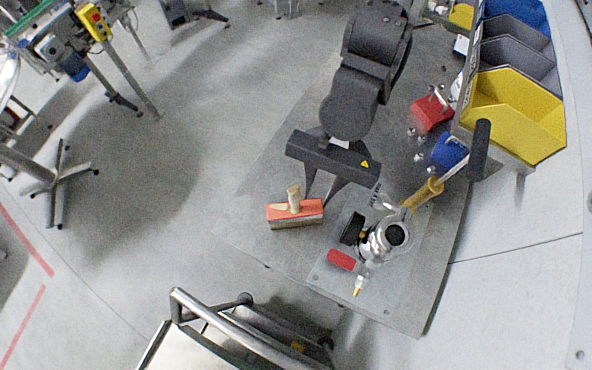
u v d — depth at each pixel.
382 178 0.548
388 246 0.365
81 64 1.108
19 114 1.424
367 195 0.532
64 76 1.896
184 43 2.000
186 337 0.458
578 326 0.166
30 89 1.852
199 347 0.452
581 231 0.221
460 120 0.377
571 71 0.306
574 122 0.288
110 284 1.254
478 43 0.427
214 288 1.284
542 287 0.244
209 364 0.440
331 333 1.215
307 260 0.489
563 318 0.194
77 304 1.191
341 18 2.155
